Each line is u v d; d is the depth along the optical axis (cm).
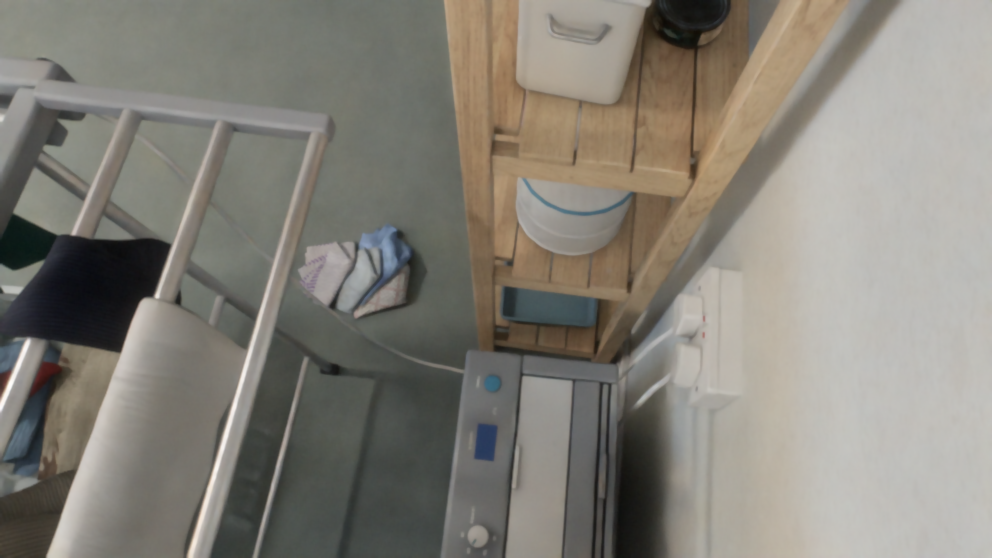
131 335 51.3
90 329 54.7
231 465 48.6
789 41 49.2
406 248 157.0
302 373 133.3
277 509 137.4
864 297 45.1
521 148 69.8
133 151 169.6
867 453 42.1
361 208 163.6
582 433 92.2
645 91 72.6
